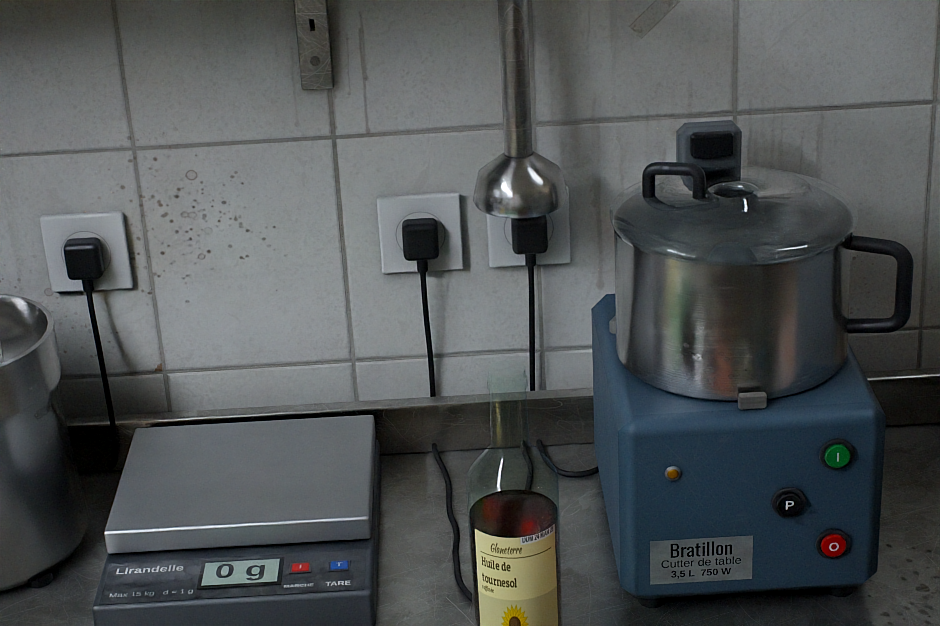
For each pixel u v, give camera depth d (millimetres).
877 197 1781
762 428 1481
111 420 1815
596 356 1689
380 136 1740
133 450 1735
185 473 1688
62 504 1659
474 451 1849
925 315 1838
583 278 1811
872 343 1851
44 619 1608
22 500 1617
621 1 1688
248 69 1707
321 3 1664
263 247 1787
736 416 1485
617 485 1530
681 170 1526
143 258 1789
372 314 1822
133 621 1546
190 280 1801
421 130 1738
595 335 1686
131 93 1715
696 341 1481
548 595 1415
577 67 1715
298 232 1781
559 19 1694
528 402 1825
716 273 1448
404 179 1760
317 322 1824
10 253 1783
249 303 1813
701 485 1501
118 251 1772
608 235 1791
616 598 1591
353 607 1545
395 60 1707
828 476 1500
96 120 1726
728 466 1494
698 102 1733
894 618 1541
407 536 1704
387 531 1714
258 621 1549
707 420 1485
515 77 1615
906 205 1785
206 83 1712
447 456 1842
